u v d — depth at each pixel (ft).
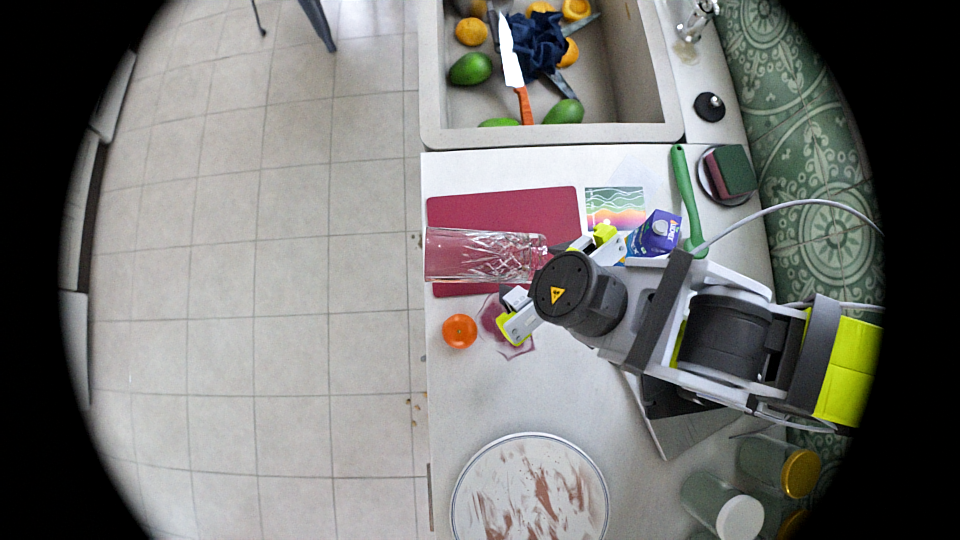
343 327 4.765
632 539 1.675
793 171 1.657
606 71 2.645
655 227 1.334
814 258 1.570
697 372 0.743
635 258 0.872
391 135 5.129
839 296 1.424
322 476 4.503
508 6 2.630
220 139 5.159
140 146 5.176
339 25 5.409
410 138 5.119
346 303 4.807
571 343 1.812
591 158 1.944
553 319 0.835
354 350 4.723
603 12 2.602
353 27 5.399
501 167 1.940
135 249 4.944
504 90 2.627
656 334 0.744
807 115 1.508
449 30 2.705
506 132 1.954
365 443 4.562
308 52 5.344
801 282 1.661
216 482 4.484
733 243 1.876
